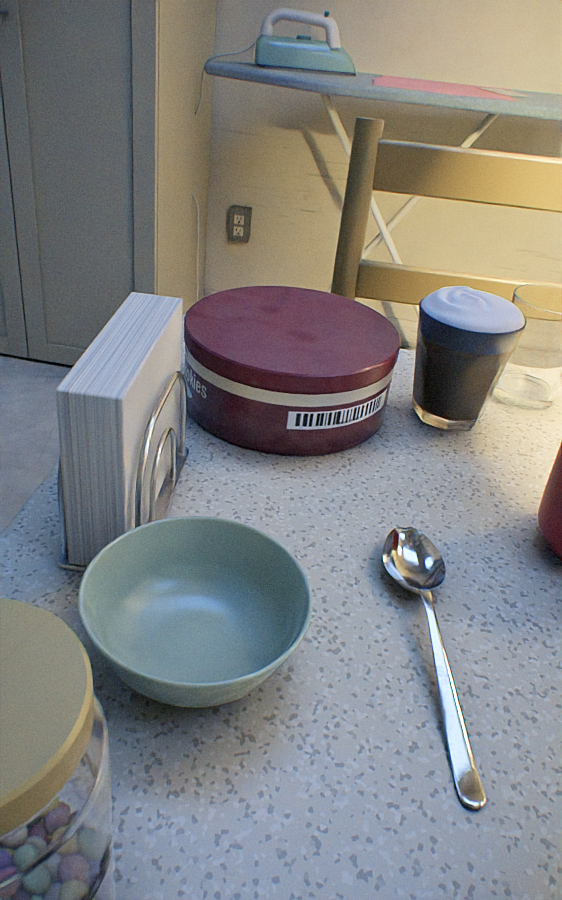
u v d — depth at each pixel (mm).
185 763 341
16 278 2089
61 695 215
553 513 472
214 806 324
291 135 2276
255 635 393
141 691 339
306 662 398
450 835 322
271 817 322
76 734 206
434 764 351
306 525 499
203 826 316
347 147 2004
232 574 418
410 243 2378
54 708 211
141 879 296
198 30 1989
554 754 361
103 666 384
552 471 478
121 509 413
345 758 350
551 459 599
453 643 418
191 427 595
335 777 341
